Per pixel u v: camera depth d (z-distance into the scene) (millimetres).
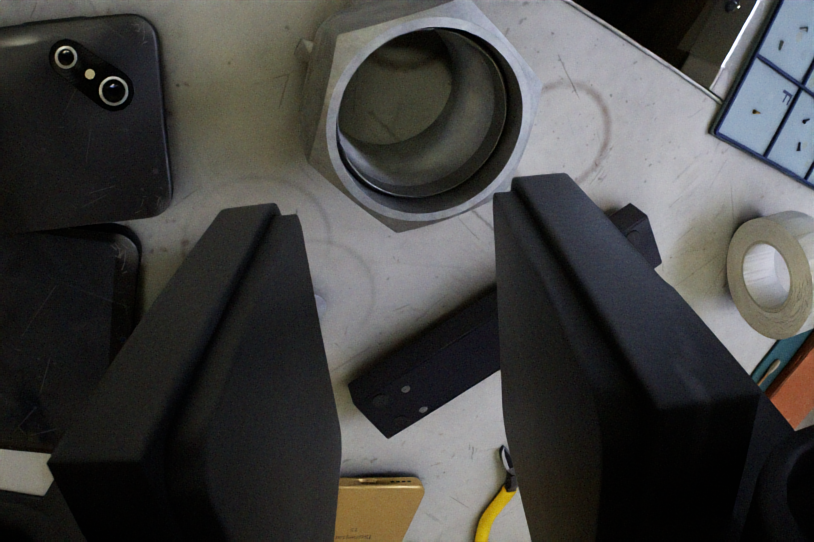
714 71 288
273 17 216
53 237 220
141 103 205
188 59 214
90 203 212
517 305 53
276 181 249
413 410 304
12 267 220
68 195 208
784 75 293
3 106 188
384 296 294
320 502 56
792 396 446
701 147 307
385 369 296
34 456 279
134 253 234
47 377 249
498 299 67
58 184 205
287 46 223
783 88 300
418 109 252
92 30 189
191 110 224
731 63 285
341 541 356
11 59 183
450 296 306
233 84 224
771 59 288
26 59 185
